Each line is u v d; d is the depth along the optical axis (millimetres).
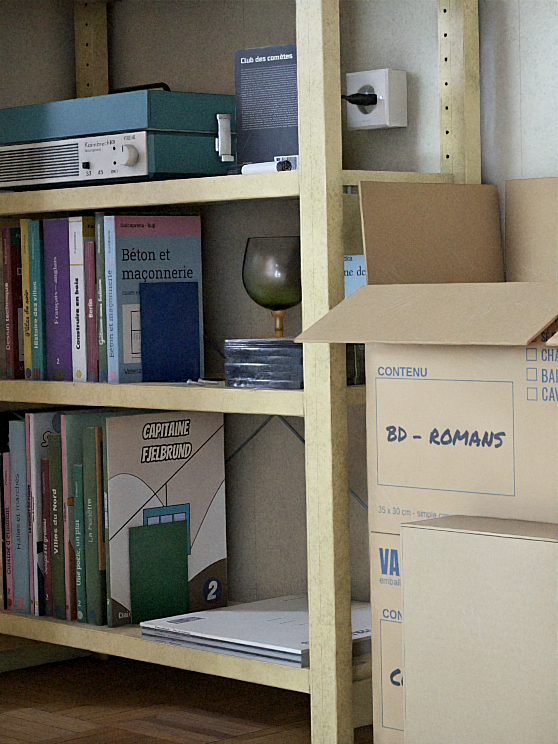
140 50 3108
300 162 2392
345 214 2407
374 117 2692
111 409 2953
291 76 2557
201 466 2867
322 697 2411
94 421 2843
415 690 2175
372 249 2382
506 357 2215
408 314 2227
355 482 2811
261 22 2905
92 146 2696
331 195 2372
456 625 2127
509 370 2213
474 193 2524
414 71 2691
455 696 2133
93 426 2793
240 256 2963
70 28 3143
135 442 2778
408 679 2182
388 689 2374
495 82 2588
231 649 2535
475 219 2522
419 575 2163
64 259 2786
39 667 3100
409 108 2701
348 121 2728
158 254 2752
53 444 2824
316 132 2370
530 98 2548
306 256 2393
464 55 2541
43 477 2850
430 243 2457
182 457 2841
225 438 3008
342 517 2396
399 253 2415
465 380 2261
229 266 2982
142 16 3100
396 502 2349
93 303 2744
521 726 2068
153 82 3089
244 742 2567
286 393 2434
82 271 2756
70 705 2815
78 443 2823
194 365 2799
